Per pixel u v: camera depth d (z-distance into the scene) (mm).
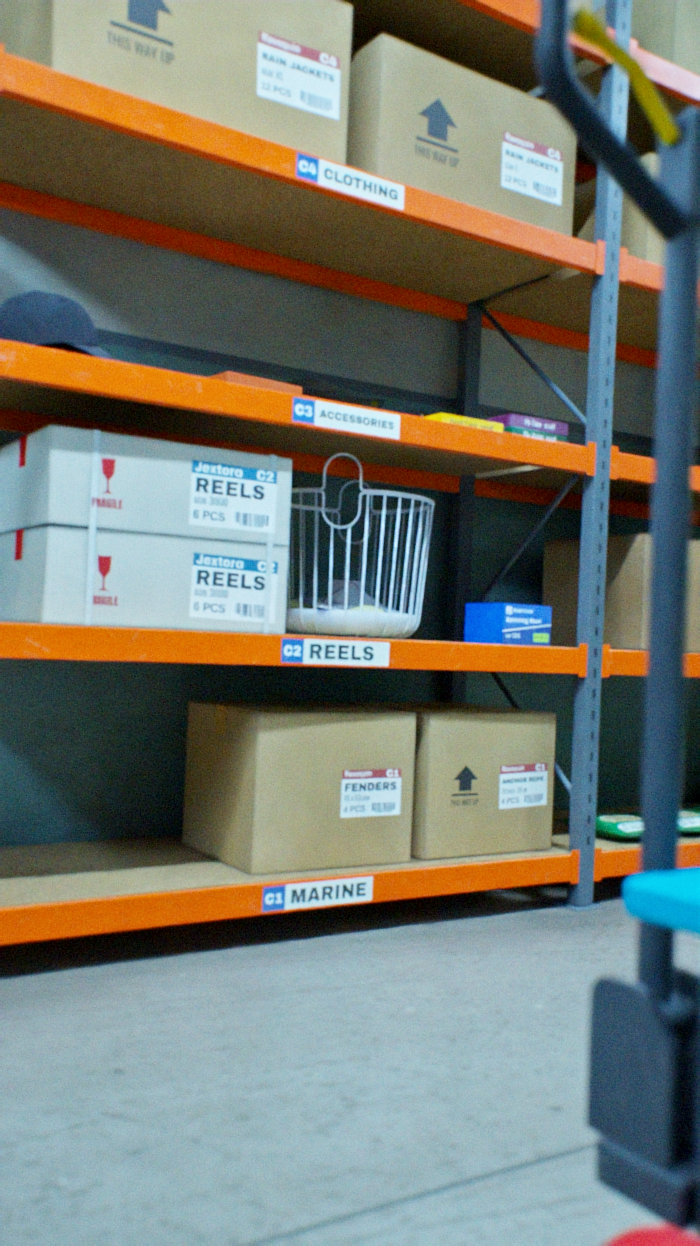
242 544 2224
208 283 2745
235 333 2786
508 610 2598
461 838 2540
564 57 886
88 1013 1792
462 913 2558
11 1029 1709
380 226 2558
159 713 2688
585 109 902
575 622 3027
